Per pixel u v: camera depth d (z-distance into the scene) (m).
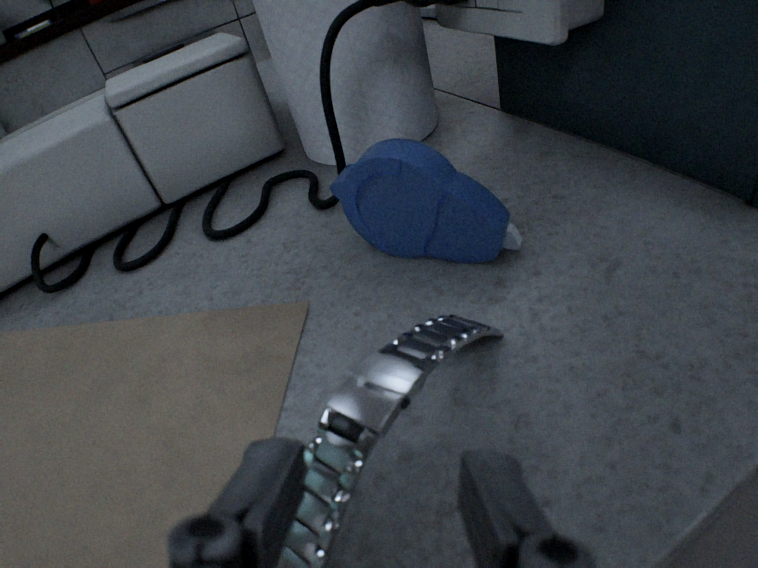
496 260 0.253
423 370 0.156
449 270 0.255
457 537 0.154
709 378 0.173
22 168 0.316
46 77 1.351
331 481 0.139
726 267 0.211
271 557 0.079
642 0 0.235
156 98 0.341
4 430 0.240
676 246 0.229
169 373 0.245
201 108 0.361
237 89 0.367
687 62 0.232
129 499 0.192
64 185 0.337
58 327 0.304
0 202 0.318
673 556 0.140
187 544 0.067
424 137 0.380
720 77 0.220
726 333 0.185
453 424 0.187
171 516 0.182
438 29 0.638
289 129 0.470
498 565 0.075
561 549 0.070
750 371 0.170
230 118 0.376
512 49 0.344
